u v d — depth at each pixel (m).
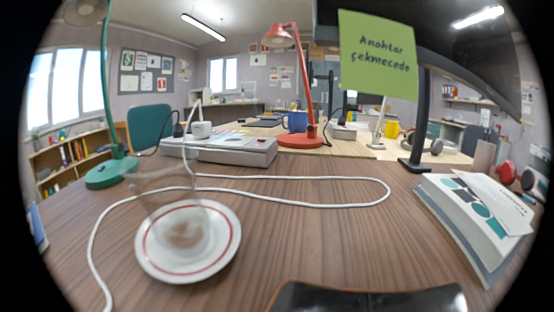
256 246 0.118
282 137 0.463
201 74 3.472
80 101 0.727
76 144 0.669
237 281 0.081
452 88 1.720
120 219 0.101
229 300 0.064
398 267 0.078
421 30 0.079
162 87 2.476
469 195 0.101
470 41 0.055
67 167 0.492
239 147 0.284
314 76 1.028
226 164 0.299
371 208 0.166
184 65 2.983
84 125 0.873
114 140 0.205
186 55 2.948
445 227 0.098
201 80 3.520
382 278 0.074
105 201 0.115
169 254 0.085
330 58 2.638
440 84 2.219
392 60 0.095
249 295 0.070
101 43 0.097
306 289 0.071
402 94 0.101
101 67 0.124
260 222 0.149
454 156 0.412
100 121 1.128
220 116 3.717
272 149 0.312
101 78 0.135
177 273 0.065
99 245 0.052
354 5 0.088
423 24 0.075
